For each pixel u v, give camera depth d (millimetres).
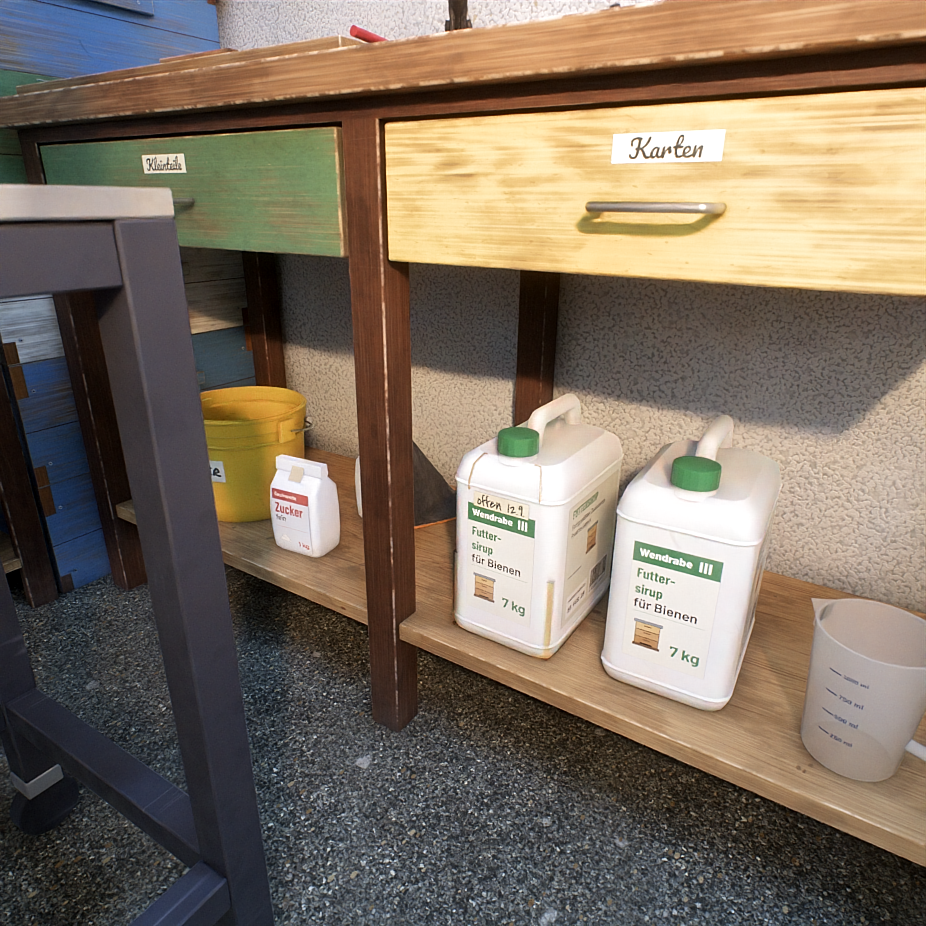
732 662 729
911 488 928
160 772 904
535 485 762
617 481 904
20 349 1149
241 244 840
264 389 1313
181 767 912
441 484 1282
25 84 1072
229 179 817
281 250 805
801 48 447
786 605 963
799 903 743
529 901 742
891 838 620
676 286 1019
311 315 1461
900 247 473
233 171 809
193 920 521
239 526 1179
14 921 716
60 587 1306
